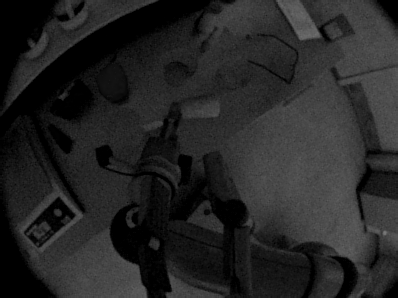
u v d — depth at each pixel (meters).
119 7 0.331
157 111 0.473
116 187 0.445
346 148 1.927
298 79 0.611
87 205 0.419
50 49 0.282
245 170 1.513
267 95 0.571
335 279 0.185
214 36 0.513
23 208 0.287
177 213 1.357
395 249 2.018
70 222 0.377
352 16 1.166
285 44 0.594
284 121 1.619
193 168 1.386
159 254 0.121
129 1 0.337
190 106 0.452
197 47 0.498
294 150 1.661
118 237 0.174
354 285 0.196
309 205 1.752
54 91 0.375
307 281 0.172
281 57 0.588
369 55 1.298
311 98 1.724
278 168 1.610
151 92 0.466
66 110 0.350
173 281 1.351
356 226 2.112
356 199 2.055
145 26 0.448
